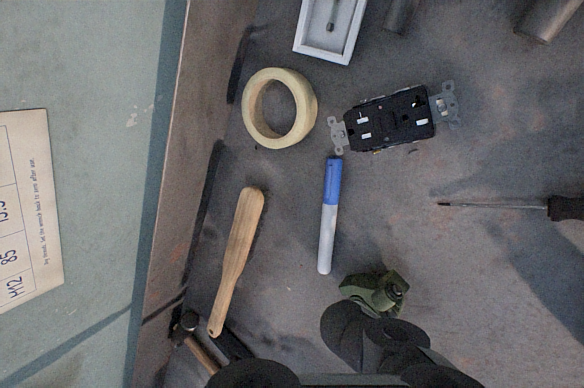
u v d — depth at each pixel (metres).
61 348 0.414
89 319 0.429
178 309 0.564
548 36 0.194
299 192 0.359
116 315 0.476
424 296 0.315
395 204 0.303
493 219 0.261
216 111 0.354
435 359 0.079
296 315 0.421
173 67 0.317
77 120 0.268
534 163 0.236
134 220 0.394
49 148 0.260
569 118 0.218
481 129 0.247
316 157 0.334
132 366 0.619
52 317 0.370
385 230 0.316
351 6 0.268
